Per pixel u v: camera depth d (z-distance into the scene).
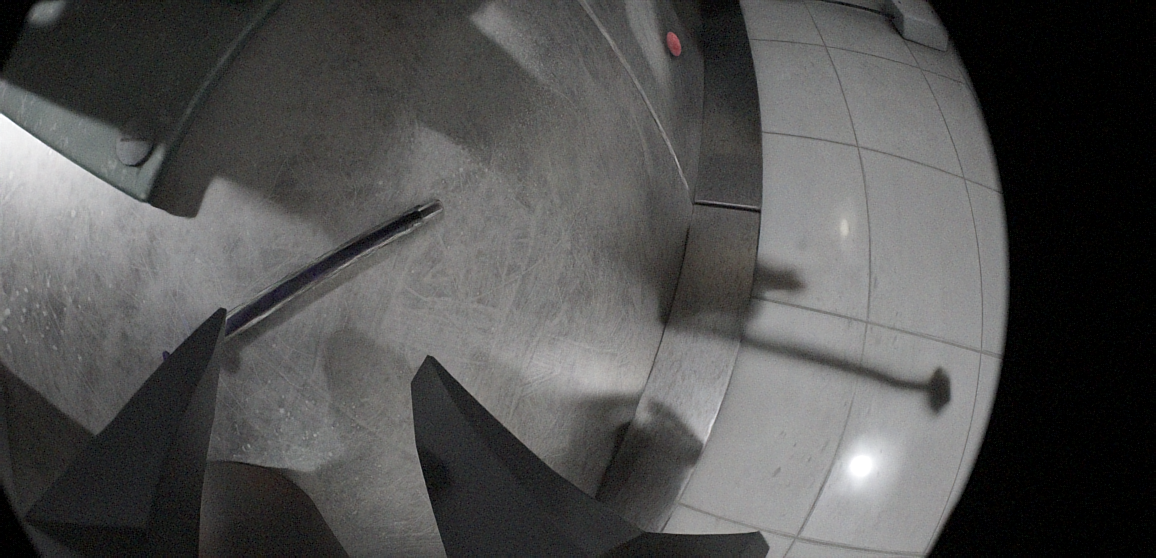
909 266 0.131
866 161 0.184
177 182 0.065
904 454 0.082
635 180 0.223
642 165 0.229
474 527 0.057
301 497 0.091
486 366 0.153
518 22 0.133
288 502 0.080
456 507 0.062
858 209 0.191
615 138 0.199
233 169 0.076
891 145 0.151
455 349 0.140
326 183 0.096
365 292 0.111
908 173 0.132
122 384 0.056
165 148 0.053
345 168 0.099
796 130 0.260
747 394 0.240
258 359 0.089
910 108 0.114
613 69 0.191
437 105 0.116
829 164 0.224
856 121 0.193
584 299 0.198
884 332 0.146
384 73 0.100
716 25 0.355
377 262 0.112
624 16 0.198
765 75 0.298
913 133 0.118
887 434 0.109
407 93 0.107
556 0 0.147
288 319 0.094
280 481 0.089
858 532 0.086
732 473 0.219
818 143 0.236
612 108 0.193
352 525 0.116
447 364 0.138
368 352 0.114
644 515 0.246
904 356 0.119
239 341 0.084
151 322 0.064
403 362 0.124
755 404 0.231
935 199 0.098
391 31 0.097
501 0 0.124
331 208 0.099
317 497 0.105
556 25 0.150
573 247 0.182
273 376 0.092
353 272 0.107
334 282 0.103
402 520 0.134
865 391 0.148
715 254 0.296
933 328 0.092
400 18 0.098
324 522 0.090
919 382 0.094
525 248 0.157
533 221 0.158
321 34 0.082
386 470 0.125
